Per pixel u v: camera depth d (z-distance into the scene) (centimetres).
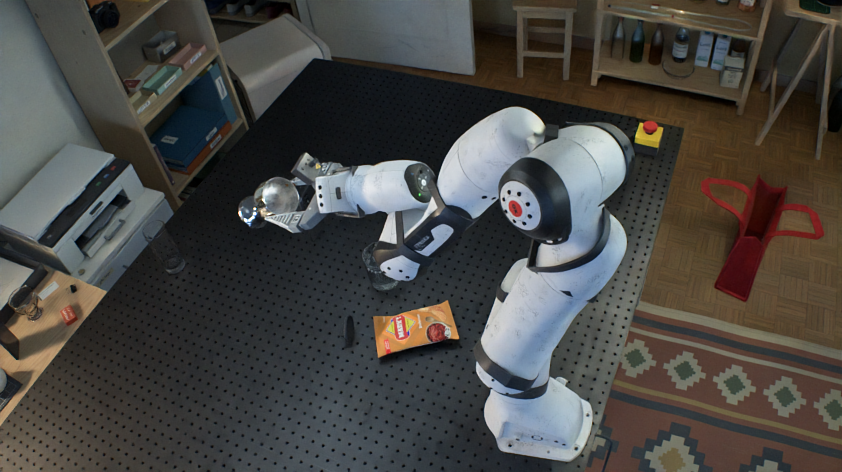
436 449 134.0
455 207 101.1
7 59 207.4
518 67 352.8
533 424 126.2
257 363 152.3
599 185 85.0
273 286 167.0
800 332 236.3
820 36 251.9
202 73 269.5
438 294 159.9
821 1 243.8
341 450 136.0
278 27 322.4
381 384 145.8
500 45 380.3
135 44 258.4
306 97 218.9
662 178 177.2
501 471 129.4
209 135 274.1
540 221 82.5
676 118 322.9
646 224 167.1
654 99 334.4
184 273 173.2
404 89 215.7
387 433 137.5
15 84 213.1
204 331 160.0
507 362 102.6
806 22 301.8
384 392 144.0
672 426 218.9
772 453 207.3
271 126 210.7
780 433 211.4
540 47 375.0
